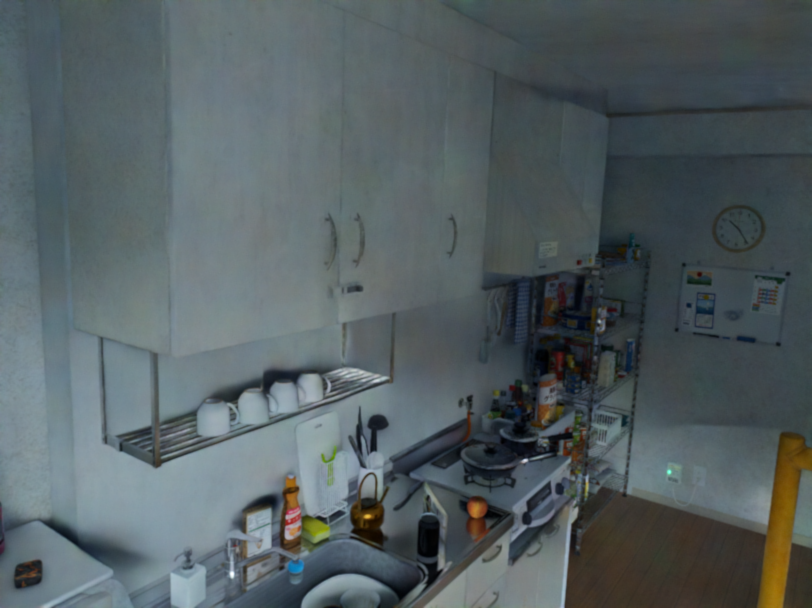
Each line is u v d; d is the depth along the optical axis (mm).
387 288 1679
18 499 1437
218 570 1755
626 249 3813
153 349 1201
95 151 1245
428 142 1753
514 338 3124
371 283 1620
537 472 2475
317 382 1757
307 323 1442
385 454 2428
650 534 3600
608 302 3839
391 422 2434
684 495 3896
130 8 1129
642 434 4006
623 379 3660
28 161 1366
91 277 1304
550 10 1788
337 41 1408
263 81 1251
